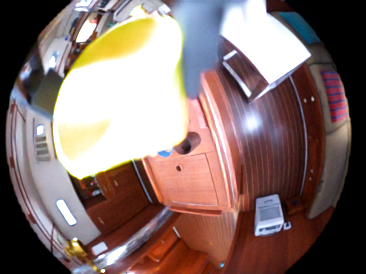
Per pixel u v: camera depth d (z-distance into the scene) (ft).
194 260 4.362
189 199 1.397
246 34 0.692
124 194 5.088
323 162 0.703
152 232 1.411
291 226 1.016
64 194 2.431
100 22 3.695
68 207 2.295
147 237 1.284
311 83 0.743
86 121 0.192
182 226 5.370
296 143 1.901
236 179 1.095
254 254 1.052
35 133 1.569
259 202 2.532
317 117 0.888
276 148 2.360
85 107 0.191
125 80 0.267
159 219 1.698
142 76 0.280
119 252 0.779
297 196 1.755
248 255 1.141
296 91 1.601
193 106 1.047
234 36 0.788
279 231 1.246
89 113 0.204
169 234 5.305
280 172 2.312
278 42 0.485
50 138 2.487
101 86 0.218
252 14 0.340
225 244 3.869
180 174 1.387
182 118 0.212
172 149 1.203
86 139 0.171
